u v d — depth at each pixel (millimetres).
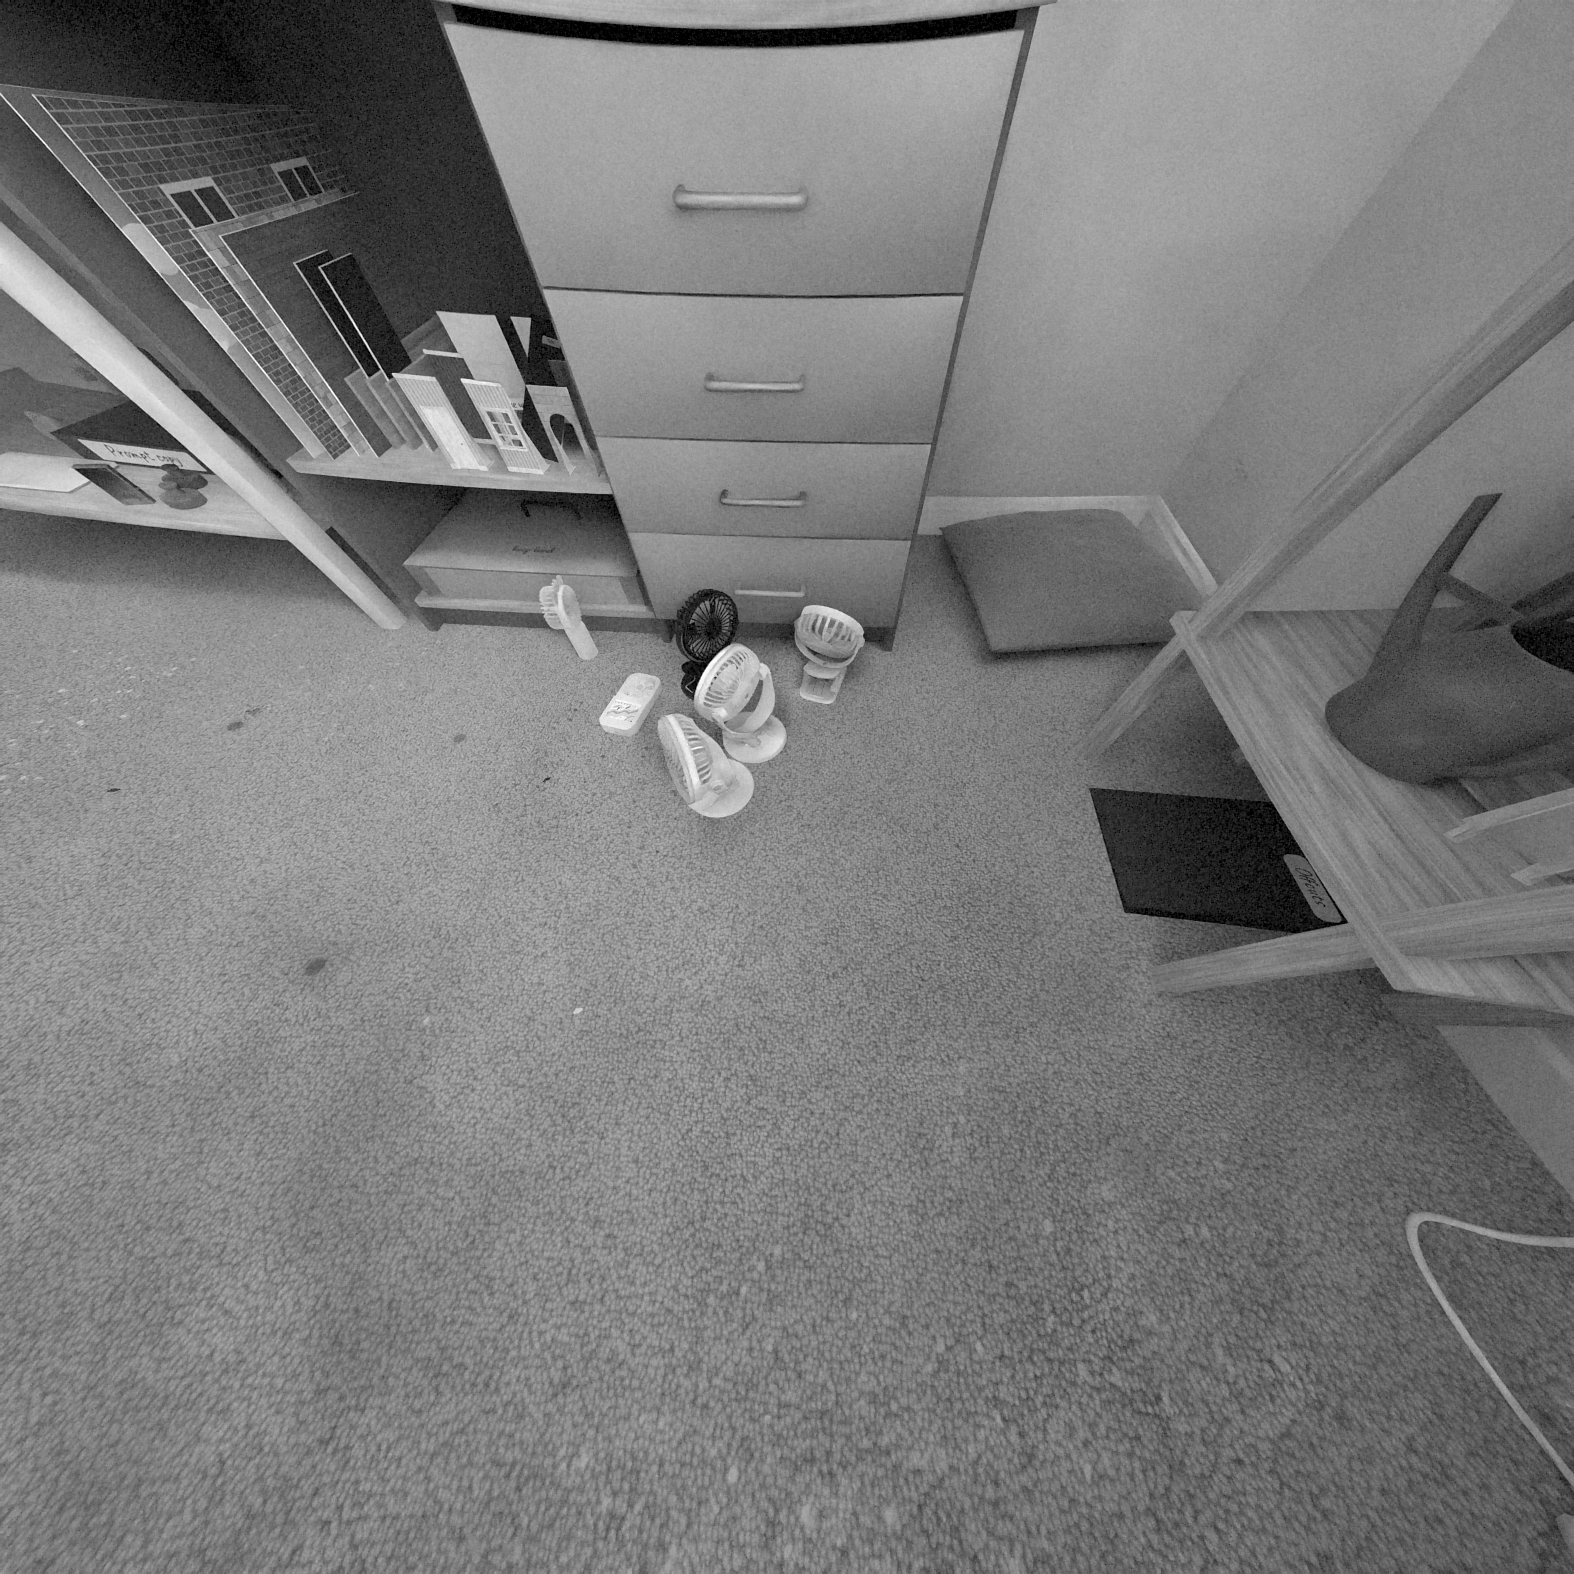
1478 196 735
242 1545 478
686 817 834
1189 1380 501
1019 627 959
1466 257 729
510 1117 607
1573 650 463
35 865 811
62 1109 640
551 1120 604
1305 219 870
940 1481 470
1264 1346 514
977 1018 656
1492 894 451
